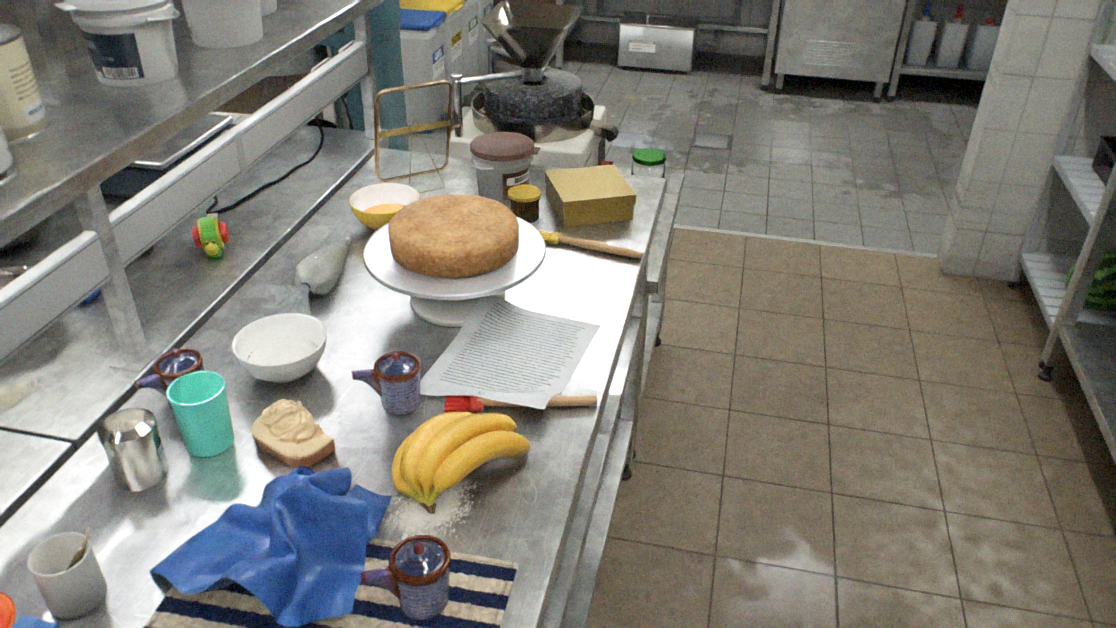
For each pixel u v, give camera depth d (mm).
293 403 1238
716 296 3296
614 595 2143
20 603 1013
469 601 1023
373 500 1141
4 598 990
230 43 1374
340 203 1888
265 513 1091
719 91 5205
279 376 1321
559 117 2219
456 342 1463
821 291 3340
